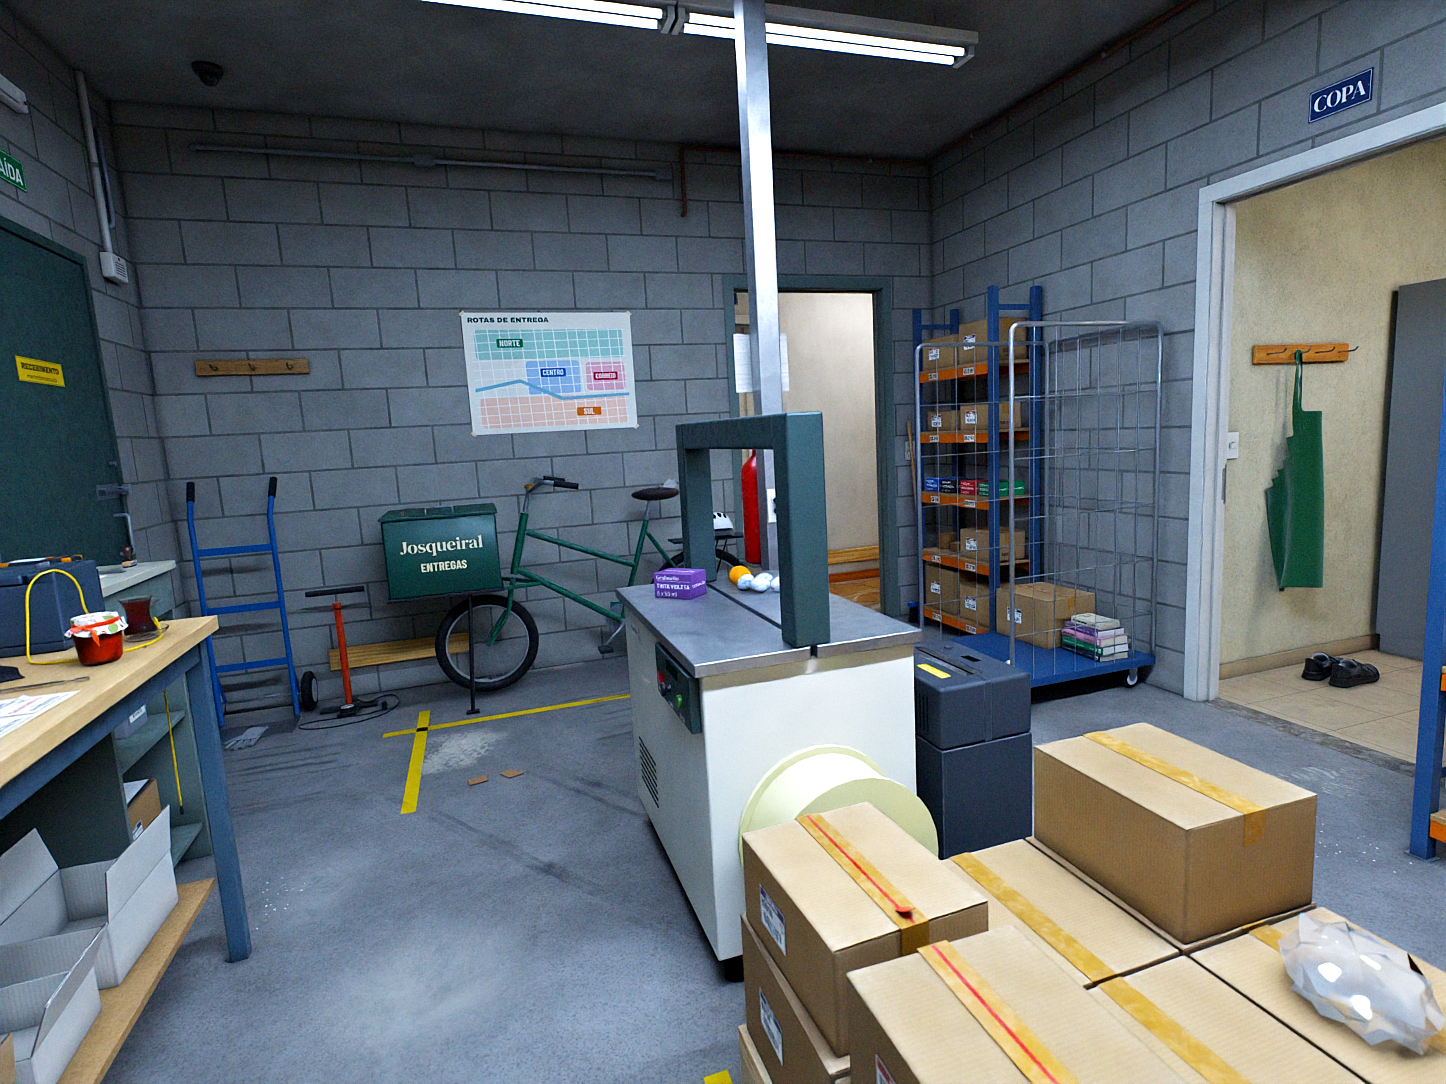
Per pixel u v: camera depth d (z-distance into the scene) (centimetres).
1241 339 337.7
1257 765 270.9
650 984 178.9
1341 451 367.0
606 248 417.6
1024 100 385.8
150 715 237.7
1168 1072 84.3
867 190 464.3
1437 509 200.1
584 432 425.0
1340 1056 105.1
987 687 193.2
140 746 212.2
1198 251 310.8
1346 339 359.3
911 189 473.9
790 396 593.8
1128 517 357.5
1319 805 242.2
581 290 415.8
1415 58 237.6
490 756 314.3
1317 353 351.6
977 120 414.7
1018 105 389.7
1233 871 129.6
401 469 396.4
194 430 364.7
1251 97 285.8
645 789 240.1
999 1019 92.6
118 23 281.1
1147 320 337.5
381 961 192.3
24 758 107.3
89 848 193.4
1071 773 149.9
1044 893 144.0
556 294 411.8
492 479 411.8
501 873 228.4
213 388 365.2
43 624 158.8
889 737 180.4
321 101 350.9
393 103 356.7
